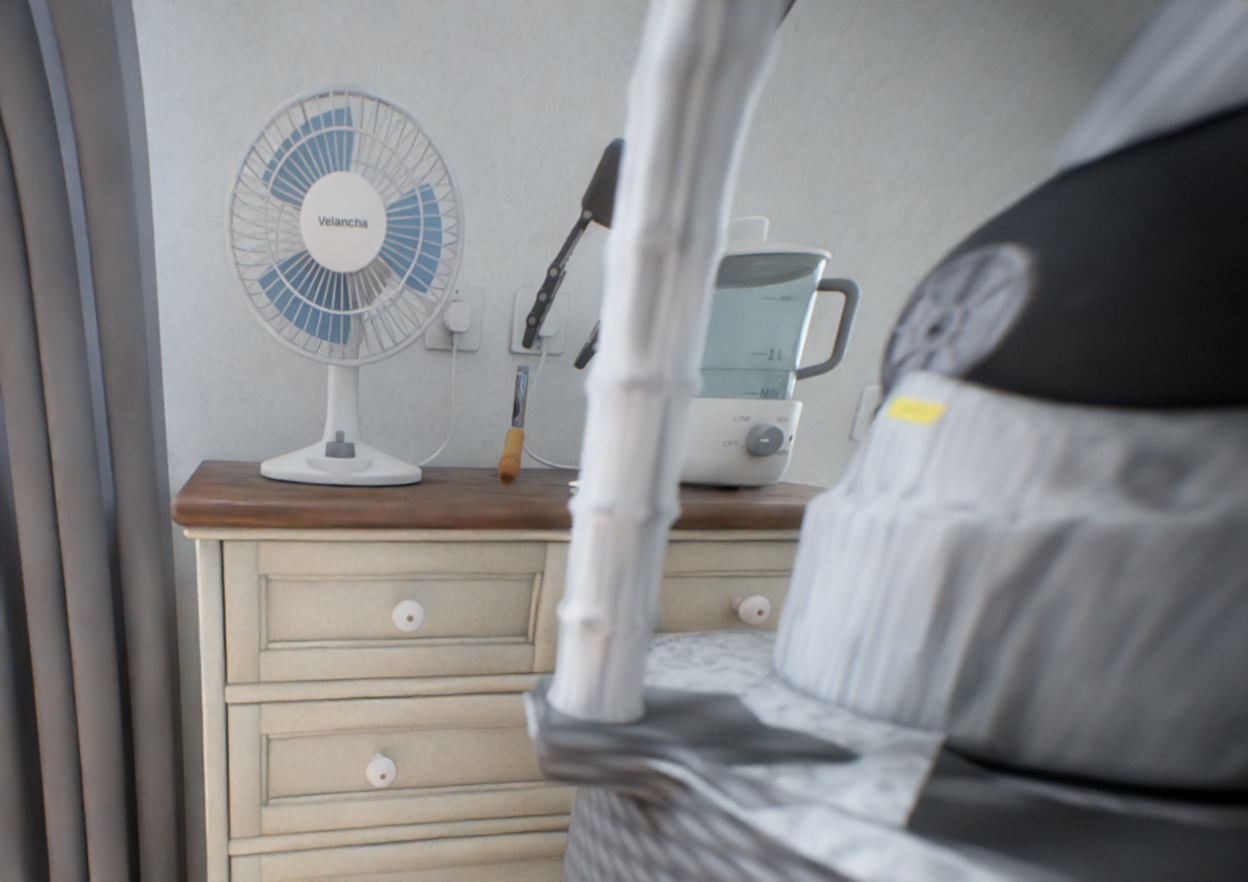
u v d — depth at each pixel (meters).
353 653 0.652
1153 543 0.292
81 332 0.755
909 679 0.334
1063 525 0.298
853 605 0.351
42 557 0.793
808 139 1.003
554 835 0.759
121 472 0.803
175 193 0.877
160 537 0.840
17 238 0.709
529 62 0.909
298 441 0.992
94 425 0.795
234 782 0.669
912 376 0.336
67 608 0.804
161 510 0.896
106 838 0.877
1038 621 0.307
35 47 0.690
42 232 0.707
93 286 0.753
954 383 0.323
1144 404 0.306
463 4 0.880
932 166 1.048
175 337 0.924
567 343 1.022
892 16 0.985
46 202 0.705
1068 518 0.299
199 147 0.868
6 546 0.861
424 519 0.605
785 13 0.608
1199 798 0.327
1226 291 0.288
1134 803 0.313
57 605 0.815
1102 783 0.329
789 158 1.005
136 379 0.775
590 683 0.340
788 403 0.758
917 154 1.039
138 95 0.772
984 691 0.319
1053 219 0.310
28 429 0.753
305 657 0.645
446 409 1.017
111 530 0.907
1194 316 0.291
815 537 0.377
